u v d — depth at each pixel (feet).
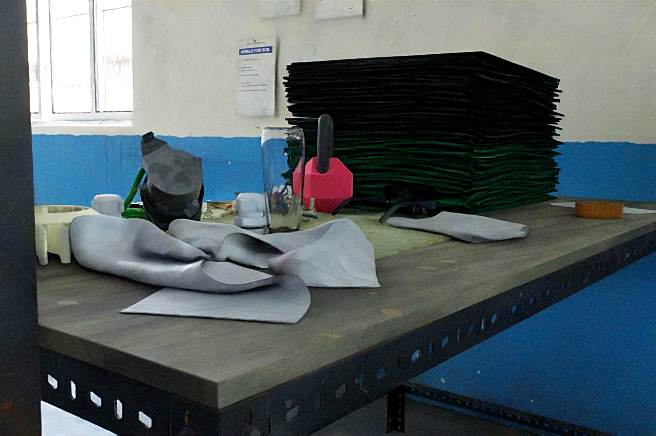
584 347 6.531
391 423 6.915
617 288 6.301
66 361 1.515
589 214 4.024
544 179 5.162
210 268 2.059
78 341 1.479
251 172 9.002
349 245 2.332
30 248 0.906
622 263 3.419
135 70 10.287
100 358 1.433
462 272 2.283
